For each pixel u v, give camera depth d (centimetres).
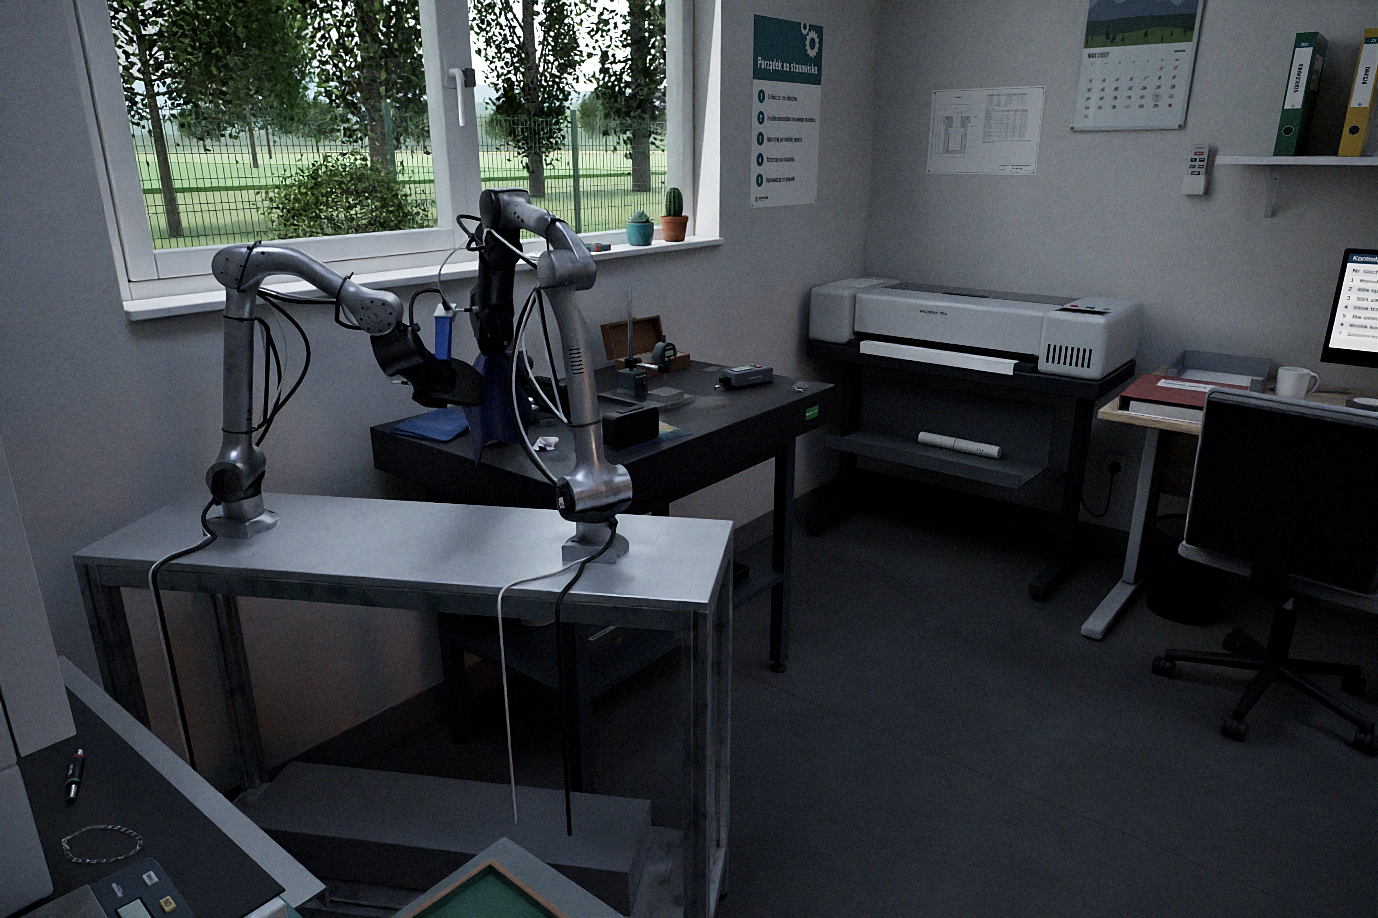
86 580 152.3
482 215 155.2
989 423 325.8
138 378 173.2
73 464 167.7
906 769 226.6
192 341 179.5
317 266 148.5
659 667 271.4
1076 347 285.2
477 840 168.6
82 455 168.5
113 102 169.3
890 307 325.8
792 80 314.6
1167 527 331.5
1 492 67.8
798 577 327.8
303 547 153.3
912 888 190.3
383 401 215.5
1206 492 229.1
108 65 167.5
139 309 169.2
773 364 341.8
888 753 232.6
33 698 72.2
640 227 272.9
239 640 189.1
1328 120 273.4
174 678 151.8
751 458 233.0
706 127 293.4
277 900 77.6
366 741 230.8
